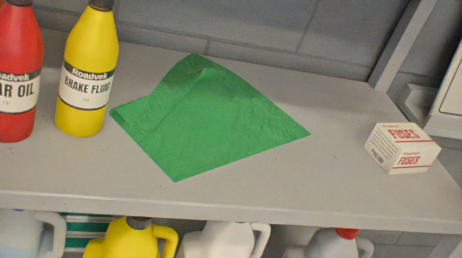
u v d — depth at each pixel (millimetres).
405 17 1190
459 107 1306
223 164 862
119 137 839
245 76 1130
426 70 1329
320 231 1140
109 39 734
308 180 898
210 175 831
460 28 1272
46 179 720
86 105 773
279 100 1091
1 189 682
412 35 1197
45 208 713
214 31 1138
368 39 1235
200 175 824
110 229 978
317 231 1147
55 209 718
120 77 980
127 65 1022
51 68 936
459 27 1269
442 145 1510
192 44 1145
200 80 1057
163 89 975
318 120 1073
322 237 1123
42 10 1031
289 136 990
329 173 934
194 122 933
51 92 880
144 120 887
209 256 1059
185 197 774
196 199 777
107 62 746
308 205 844
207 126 935
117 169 778
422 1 1147
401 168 991
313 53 1226
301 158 945
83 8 1046
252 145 930
